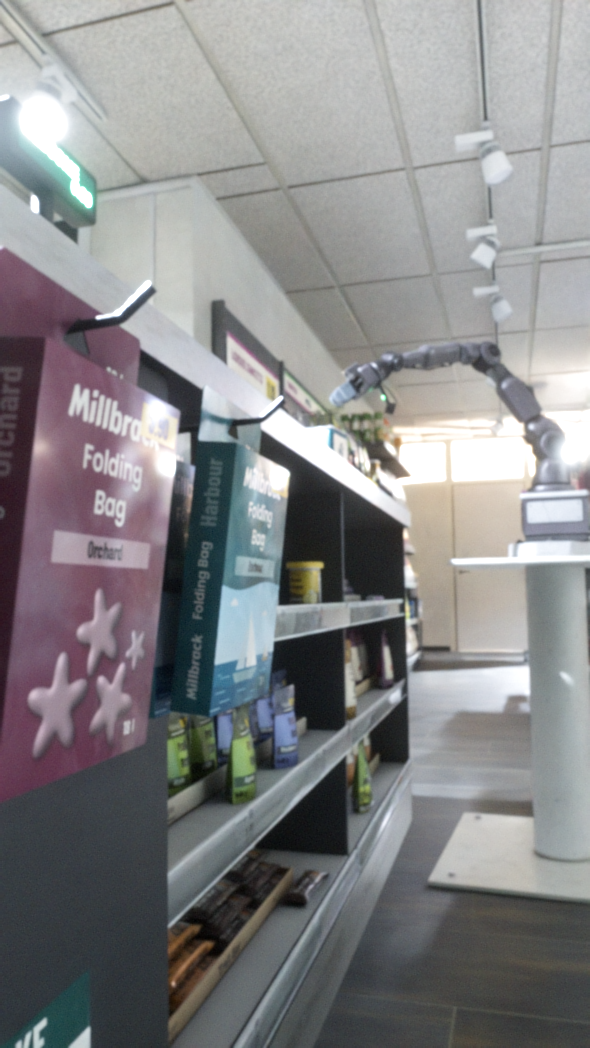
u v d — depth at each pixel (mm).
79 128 3140
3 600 242
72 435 263
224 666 425
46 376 246
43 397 246
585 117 3100
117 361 334
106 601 295
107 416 285
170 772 837
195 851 666
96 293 497
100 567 288
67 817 469
